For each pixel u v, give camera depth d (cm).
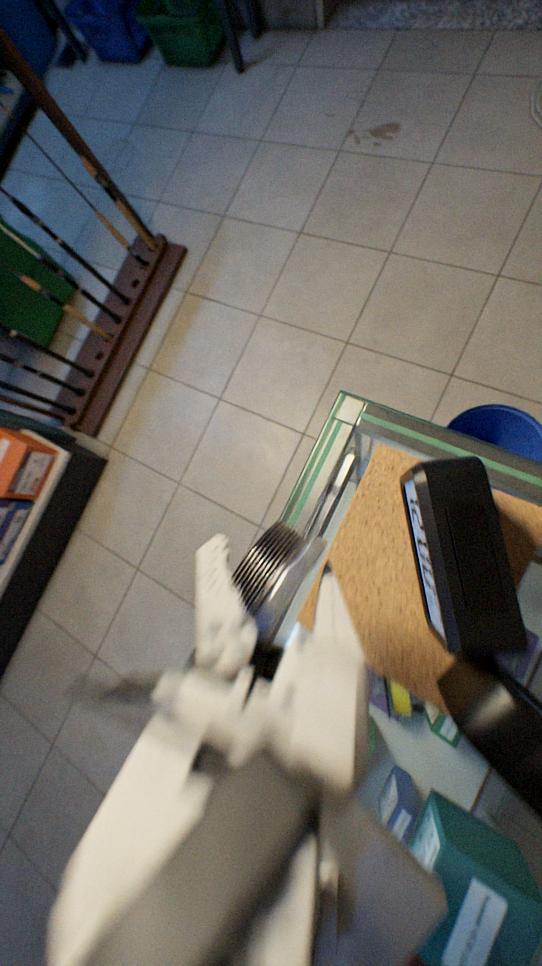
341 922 25.3
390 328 125.9
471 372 116.1
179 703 11.6
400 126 137.4
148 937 7.0
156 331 154.7
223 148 160.4
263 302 142.1
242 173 155.2
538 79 125.3
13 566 126.2
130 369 155.3
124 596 138.7
